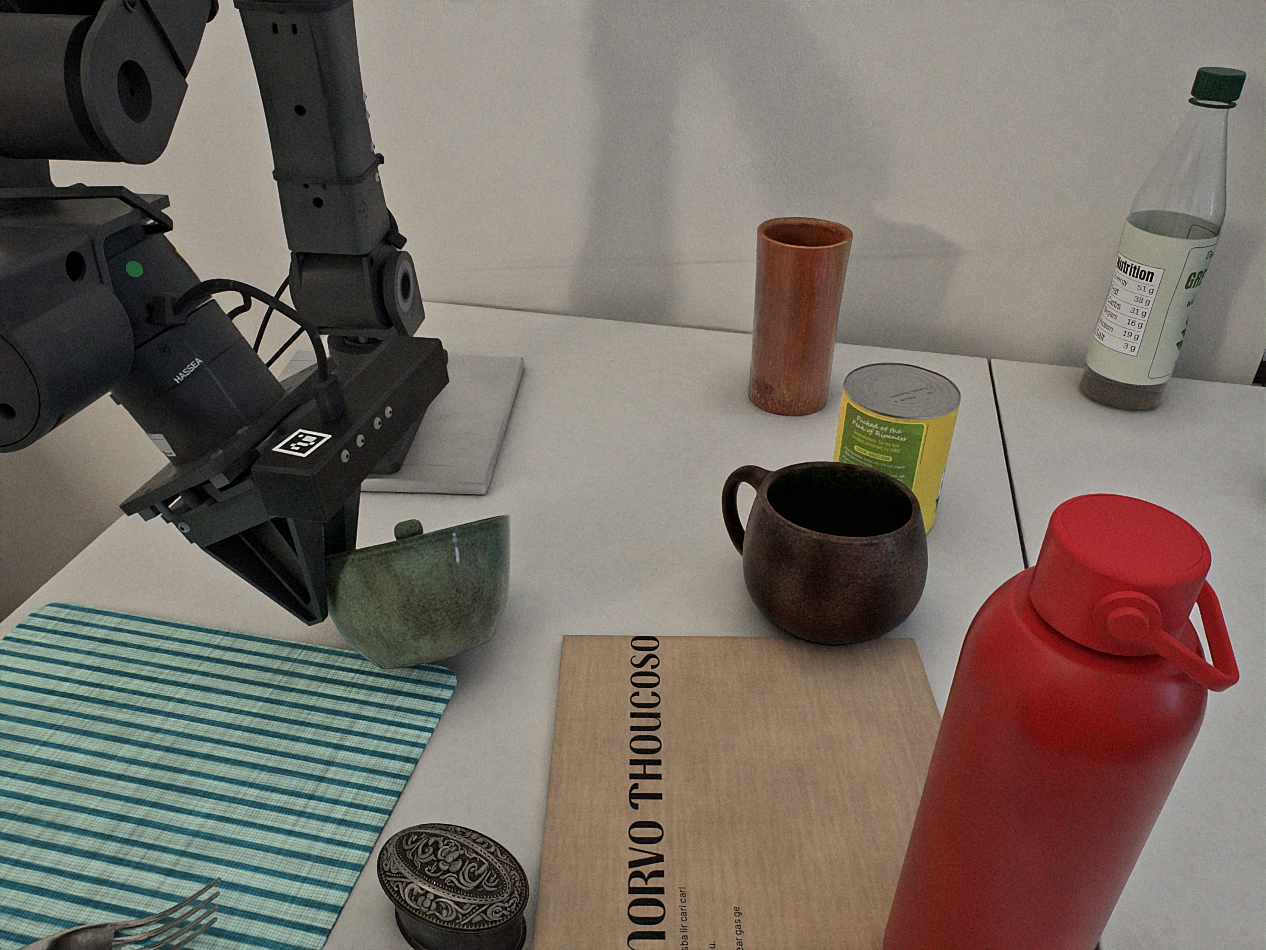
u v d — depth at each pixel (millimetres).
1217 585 638
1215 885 455
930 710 537
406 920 415
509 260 1003
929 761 508
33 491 1342
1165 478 744
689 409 824
